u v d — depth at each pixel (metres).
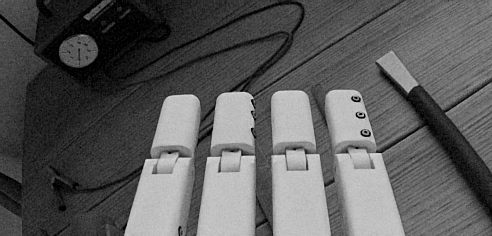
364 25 0.435
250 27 0.526
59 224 0.582
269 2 0.527
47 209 0.615
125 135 0.574
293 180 0.118
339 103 0.142
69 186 0.585
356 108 0.139
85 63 0.634
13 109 0.898
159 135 0.139
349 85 0.413
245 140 0.133
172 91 0.556
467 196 0.310
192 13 0.608
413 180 0.342
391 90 0.385
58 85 0.756
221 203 0.114
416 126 0.359
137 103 0.588
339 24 0.450
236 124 0.139
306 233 0.104
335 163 0.129
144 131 0.554
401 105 0.374
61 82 0.754
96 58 0.632
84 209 0.562
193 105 0.149
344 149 0.132
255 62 0.495
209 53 0.541
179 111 0.146
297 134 0.133
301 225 0.106
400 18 0.409
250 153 0.136
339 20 0.452
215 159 0.130
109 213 0.530
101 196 0.552
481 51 0.345
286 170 0.121
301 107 0.142
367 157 0.125
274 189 0.118
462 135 0.316
